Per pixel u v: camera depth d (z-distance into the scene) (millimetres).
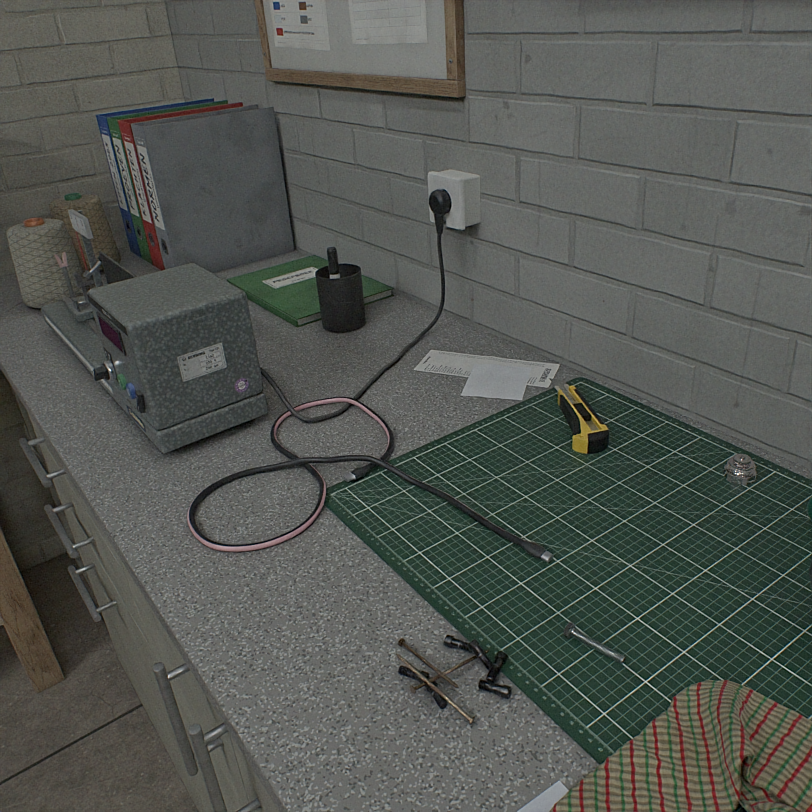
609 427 958
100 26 1788
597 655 637
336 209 1529
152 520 852
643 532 774
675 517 792
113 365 1003
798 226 778
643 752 547
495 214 1147
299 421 1030
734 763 512
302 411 1054
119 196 1719
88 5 1758
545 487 854
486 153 1117
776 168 776
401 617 695
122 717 1697
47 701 1750
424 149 1232
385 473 900
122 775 1568
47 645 1739
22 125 1764
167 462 959
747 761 518
